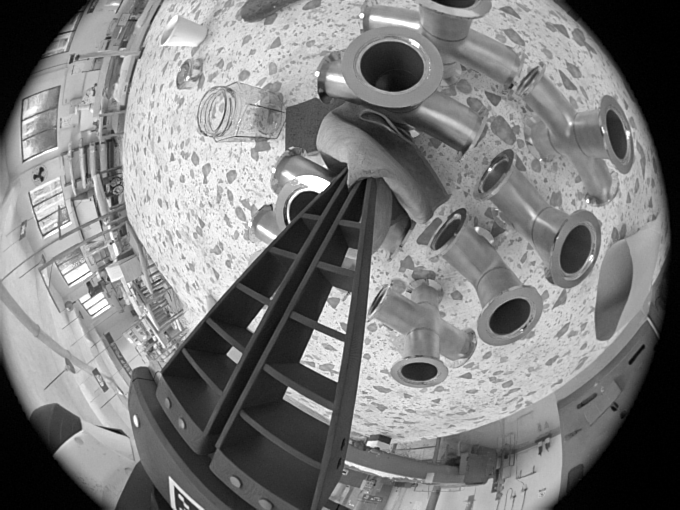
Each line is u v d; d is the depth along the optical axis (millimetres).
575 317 134
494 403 267
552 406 827
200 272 503
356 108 165
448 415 343
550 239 74
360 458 1404
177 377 54
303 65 186
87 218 3047
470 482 943
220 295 498
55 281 2209
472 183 173
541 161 119
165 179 419
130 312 7194
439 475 1144
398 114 116
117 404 2317
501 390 247
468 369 265
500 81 76
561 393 739
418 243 229
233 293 62
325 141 118
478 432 1557
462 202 187
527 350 198
